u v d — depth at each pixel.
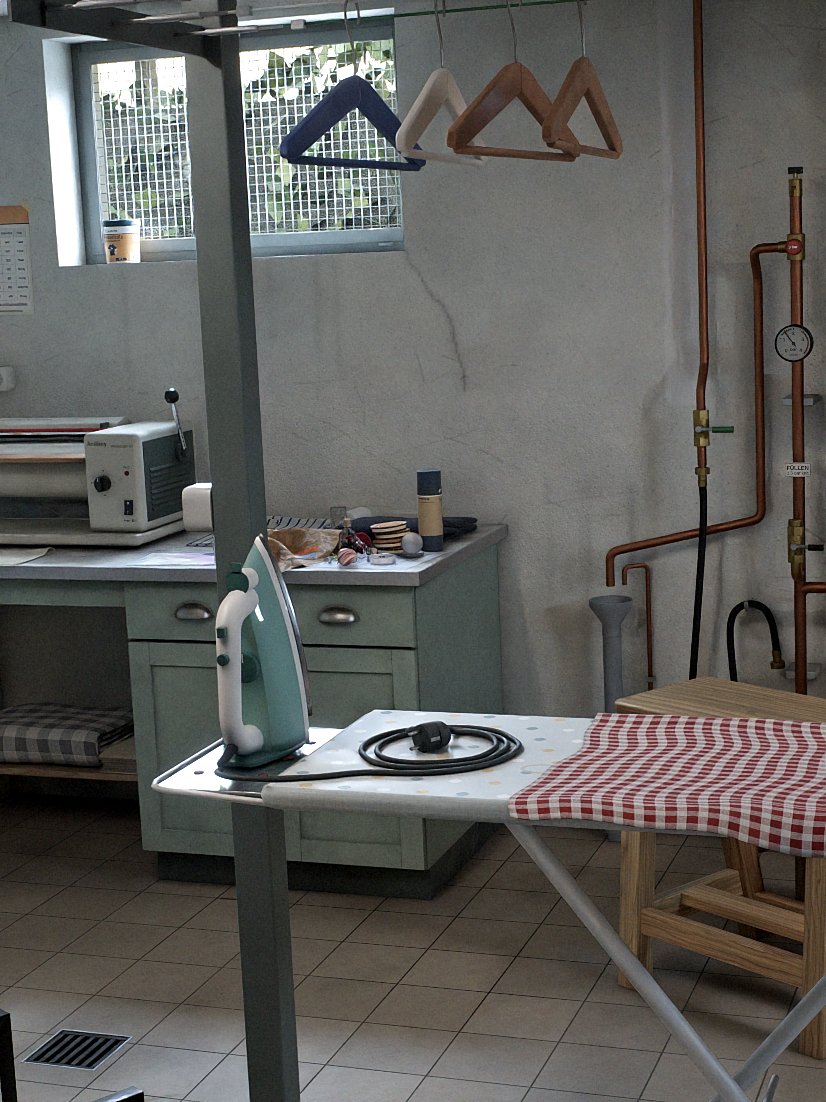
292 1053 2.836
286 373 4.939
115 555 4.569
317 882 4.474
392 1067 3.501
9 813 5.232
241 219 2.626
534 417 4.736
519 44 4.589
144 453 4.634
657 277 4.574
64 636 5.298
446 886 4.476
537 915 4.256
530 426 4.744
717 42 4.433
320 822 4.386
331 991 3.873
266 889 2.760
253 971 2.791
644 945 3.809
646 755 2.305
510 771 2.265
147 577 4.372
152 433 4.679
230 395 2.644
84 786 5.360
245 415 2.647
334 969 3.991
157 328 5.040
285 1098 2.813
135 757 4.872
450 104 2.223
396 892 4.409
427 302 4.778
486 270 4.713
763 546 4.600
